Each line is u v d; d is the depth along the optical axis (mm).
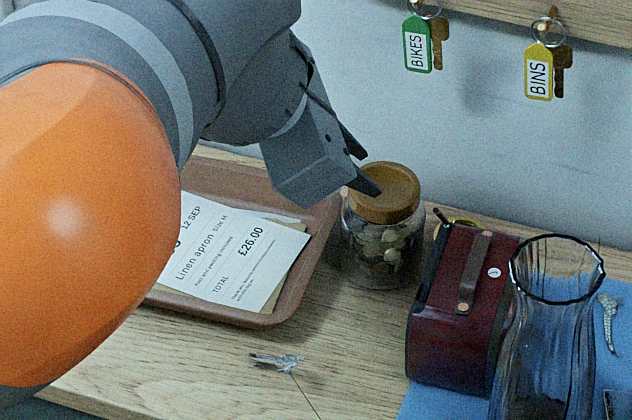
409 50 1314
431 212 1468
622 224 1416
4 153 676
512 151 1405
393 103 1417
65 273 675
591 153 1372
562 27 1243
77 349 699
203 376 1346
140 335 1379
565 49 1260
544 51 1264
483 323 1266
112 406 1333
